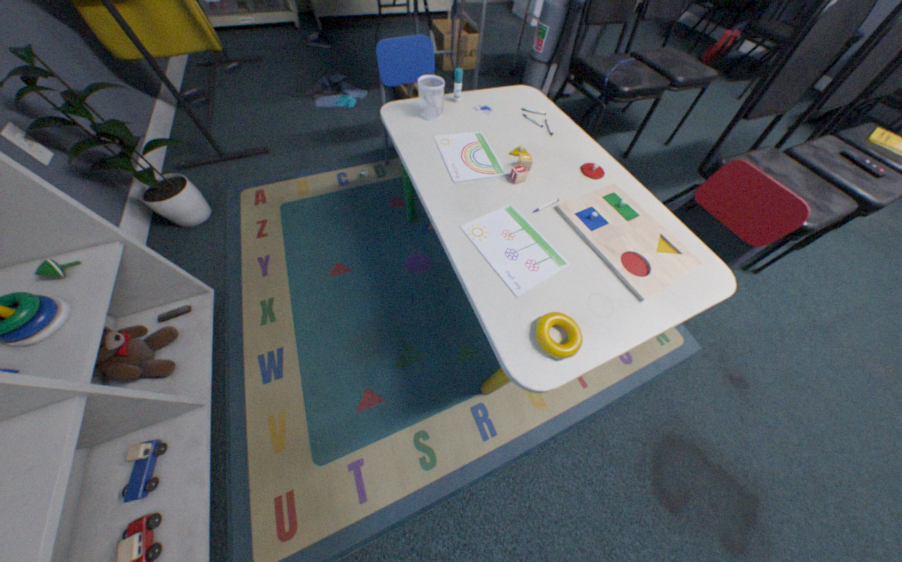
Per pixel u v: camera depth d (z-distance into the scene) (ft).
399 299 3.522
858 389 3.357
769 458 2.868
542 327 1.549
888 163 3.623
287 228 3.985
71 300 1.964
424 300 3.542
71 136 3.104
